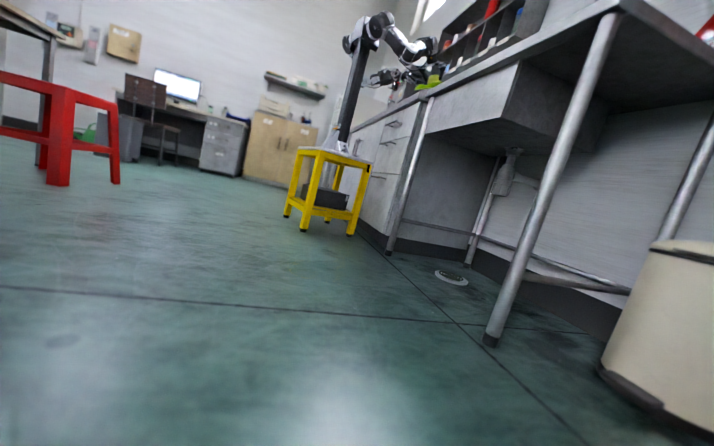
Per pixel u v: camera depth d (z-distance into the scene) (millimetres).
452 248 1577
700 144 737
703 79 689
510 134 954
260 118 3556
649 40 604
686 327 528
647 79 742
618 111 958
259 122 3563
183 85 3476
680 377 525
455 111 1047
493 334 665
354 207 1550
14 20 1206
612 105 927
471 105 958
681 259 554
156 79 3387
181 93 3477
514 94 807
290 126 3672
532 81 813
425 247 1528
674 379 531
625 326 630
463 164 1451
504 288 656
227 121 3301
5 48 3100
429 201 1447
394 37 1311
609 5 546
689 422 513
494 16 1580
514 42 1432
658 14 560
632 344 600
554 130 874
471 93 973
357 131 2445
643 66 694
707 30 726
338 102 3431
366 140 2091
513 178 1149
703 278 520
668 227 762
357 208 1547
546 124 860
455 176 1455
